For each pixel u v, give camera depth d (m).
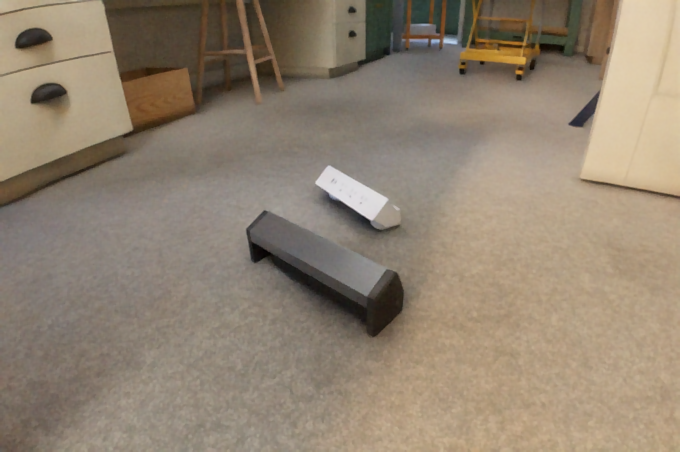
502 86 2.084
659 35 0.709
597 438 0.364
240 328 0.522
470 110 1.585
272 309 0.554
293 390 0.435
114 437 0.375
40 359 0.462
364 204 0.733
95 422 0.389
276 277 0.620
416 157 1.098
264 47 1.879
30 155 0.881
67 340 0.495
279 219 0.616
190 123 1.482
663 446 0.343
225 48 1.912
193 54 2.052
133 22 1.673
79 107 0.974
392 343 0.495
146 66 1.802
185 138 1.306
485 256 0.662
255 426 0.394
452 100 1.756
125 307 0.558
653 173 0.847
